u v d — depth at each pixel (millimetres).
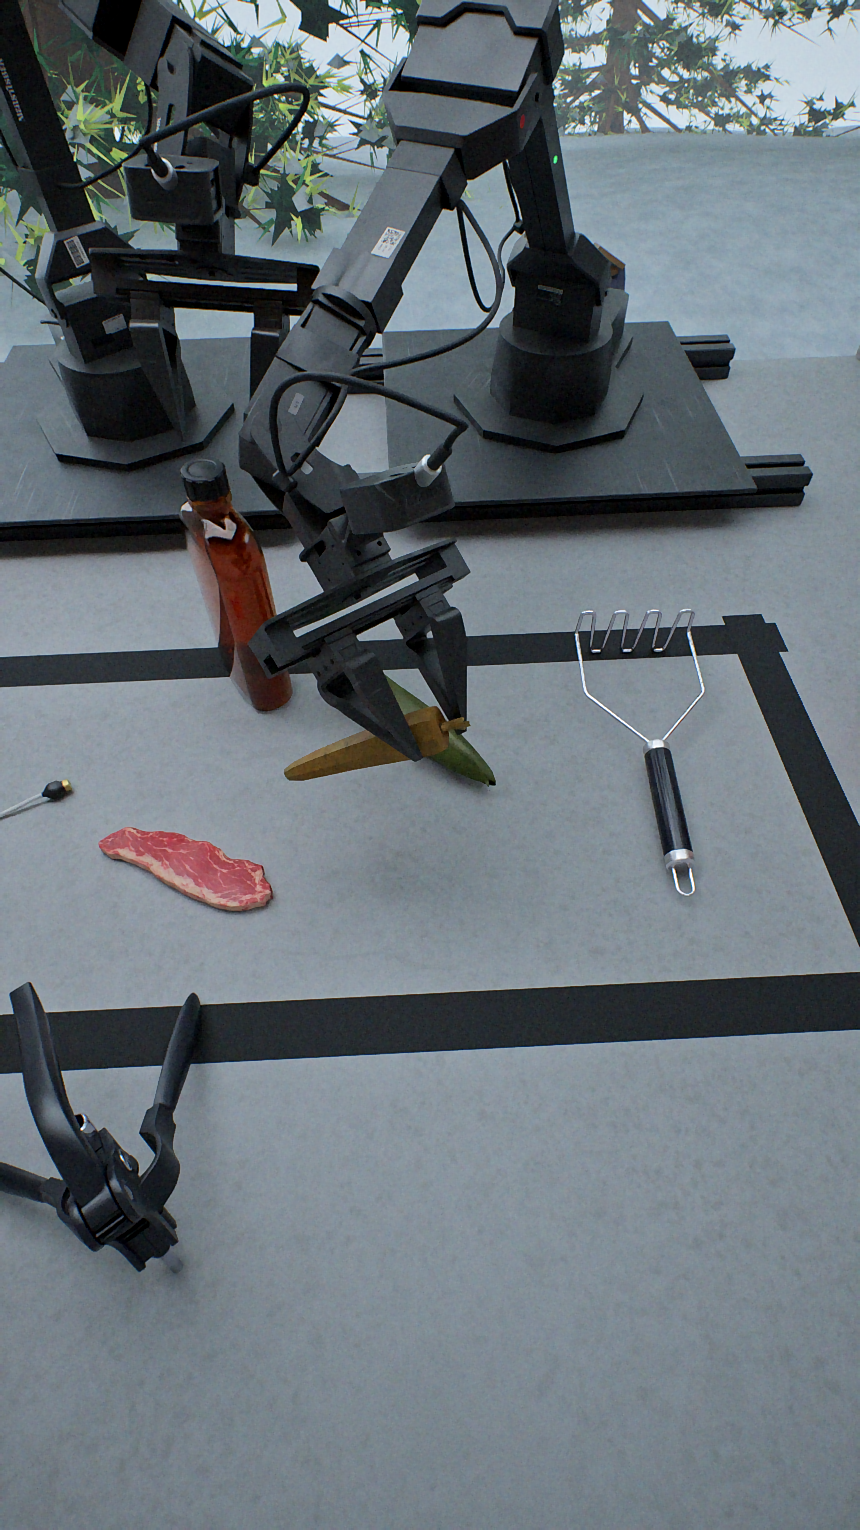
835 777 657
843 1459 400
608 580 810
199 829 631
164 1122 460
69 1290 446
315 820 636
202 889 588
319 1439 407
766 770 662
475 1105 504
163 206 443
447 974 557
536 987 550
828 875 602
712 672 731
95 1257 456
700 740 682
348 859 614
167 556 838
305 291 537
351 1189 476
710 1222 464
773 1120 497
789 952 565
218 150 518
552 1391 417
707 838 623
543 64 539
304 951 568
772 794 647
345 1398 416
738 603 787
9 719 703
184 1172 482
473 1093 508
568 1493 393
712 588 801
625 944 569
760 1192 473
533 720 697
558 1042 527
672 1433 407
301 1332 434
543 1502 392
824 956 563
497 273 519
